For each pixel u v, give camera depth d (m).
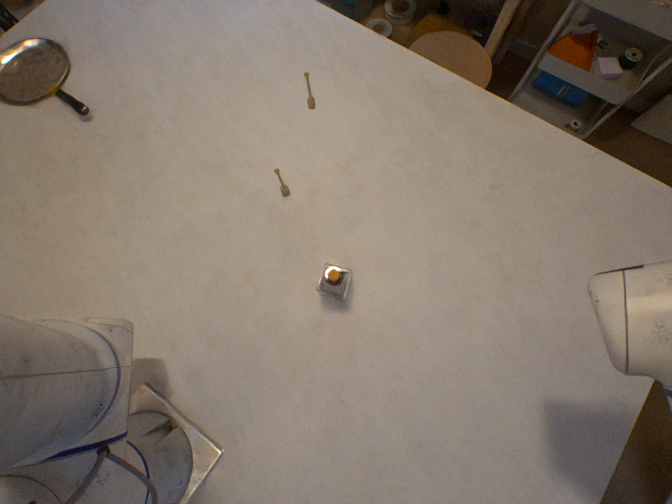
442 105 0.852
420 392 0.665
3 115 0.873
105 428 0.447
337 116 0.849
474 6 1.835
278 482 0.627
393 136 0.830
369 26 1.748
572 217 0.760
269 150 0.826
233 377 0.681
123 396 0.485
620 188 0.777
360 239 0.757
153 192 0.801
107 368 0.394
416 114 0.846
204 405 0.667
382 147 0.822
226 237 0.765
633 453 1.399
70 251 0.764
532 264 0.732
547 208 0.768
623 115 1.854
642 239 0.742
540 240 0.747
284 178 0.804
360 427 0.650
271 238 0.762
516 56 1.982
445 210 0.772
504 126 0.830
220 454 0.629
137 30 0.944
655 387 1.468
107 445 0.434
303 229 0.767
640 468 1.384
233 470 0.635
